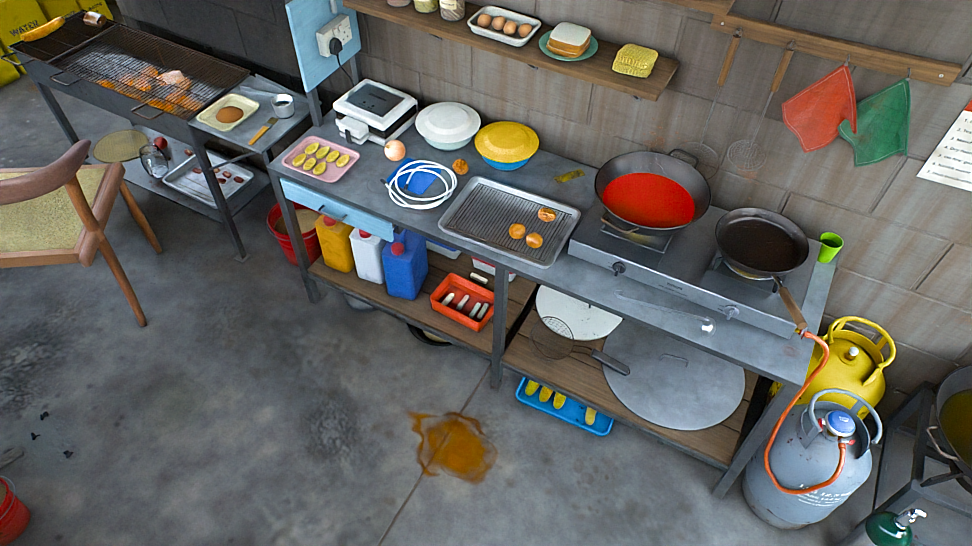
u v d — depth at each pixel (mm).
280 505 2426
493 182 2327
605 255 2041
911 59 1702
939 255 2053
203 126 2554
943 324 2205
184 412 2666
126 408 2677
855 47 1742
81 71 2983
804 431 2074
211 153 3331
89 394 2717
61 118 3110
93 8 4413
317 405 2686
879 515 2106
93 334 2906
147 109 2651
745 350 1912
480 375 2778
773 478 2181
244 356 2836
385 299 2732
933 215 1972
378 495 2450
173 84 2928
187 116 2565
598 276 2087
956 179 1870
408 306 2710
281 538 2351
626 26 2032
